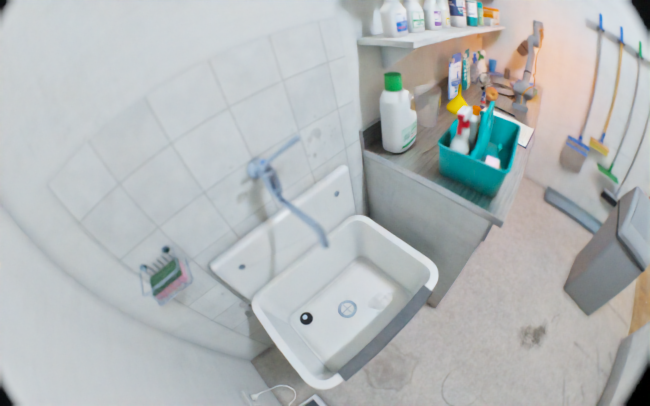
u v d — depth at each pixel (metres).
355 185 0.906
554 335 0.667
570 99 0.820
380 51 0.665
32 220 0.216
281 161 0.628
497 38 1.064
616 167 0.617
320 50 0.528
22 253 0.170
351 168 0.840
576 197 1.094
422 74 0.875
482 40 1.178
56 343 0.157
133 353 0.385
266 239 0.686
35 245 0.228
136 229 0.430
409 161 0.729
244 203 0.613
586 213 1.019
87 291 0.364
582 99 0.721
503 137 0.645
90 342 0.262
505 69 1.080
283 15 0.426
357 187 0.922
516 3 0.733
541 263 1.009
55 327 0.181
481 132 0.514
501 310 0.942
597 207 0.897
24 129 0.151
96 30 0.194
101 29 0.201
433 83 0.968
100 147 0.306
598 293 0.510
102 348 0.288
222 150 0.502
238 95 0.463
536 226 1.194
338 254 0.950
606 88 0.471
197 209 0.525
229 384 0.699
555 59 0.762
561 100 0.897
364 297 0.928
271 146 0.585
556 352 0.587
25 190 0.188
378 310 0.872
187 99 0.394
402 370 0.912
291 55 0.489
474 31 0.646
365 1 0.525
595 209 0.923
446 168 0.613
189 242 0.547
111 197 0.361
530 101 0.871
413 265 0.760
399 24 0.489
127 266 0.441
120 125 0.321
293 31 0.457
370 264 1.033
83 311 0.304
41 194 0.228
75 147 0.268
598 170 0.763
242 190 0.590
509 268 1.090
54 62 0.155
